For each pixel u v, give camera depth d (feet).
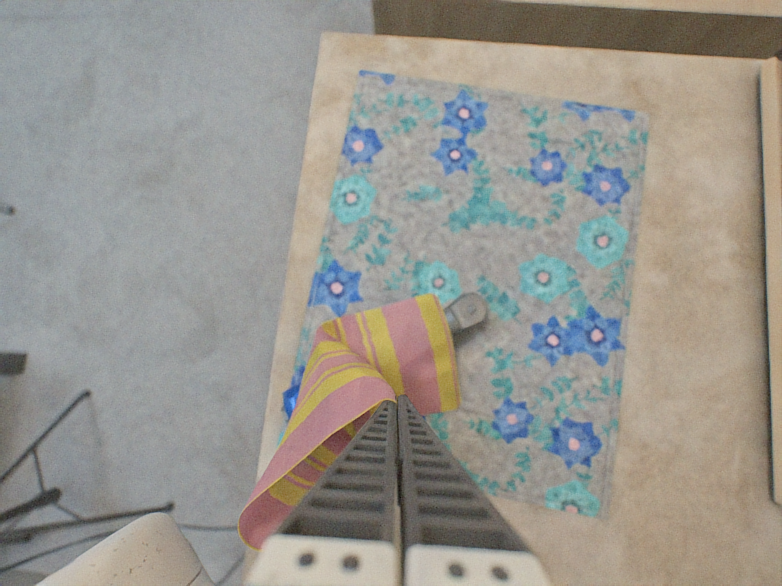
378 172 1.259
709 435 1.116
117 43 4.334
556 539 1.092
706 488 1.096
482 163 1.249
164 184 4.063
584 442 1.113
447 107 1.283
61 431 3.729
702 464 1.106
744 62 1.280
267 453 1.157
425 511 0.314
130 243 3.982
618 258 1.187
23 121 4.237
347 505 0.315
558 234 1.206
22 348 3.864
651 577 1.069
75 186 4.099
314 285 1.212
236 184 4.031
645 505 1.096
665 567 1.071
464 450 1.122
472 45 1.328
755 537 1.073
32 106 4.260
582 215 1.211
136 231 3.998
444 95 1.289
